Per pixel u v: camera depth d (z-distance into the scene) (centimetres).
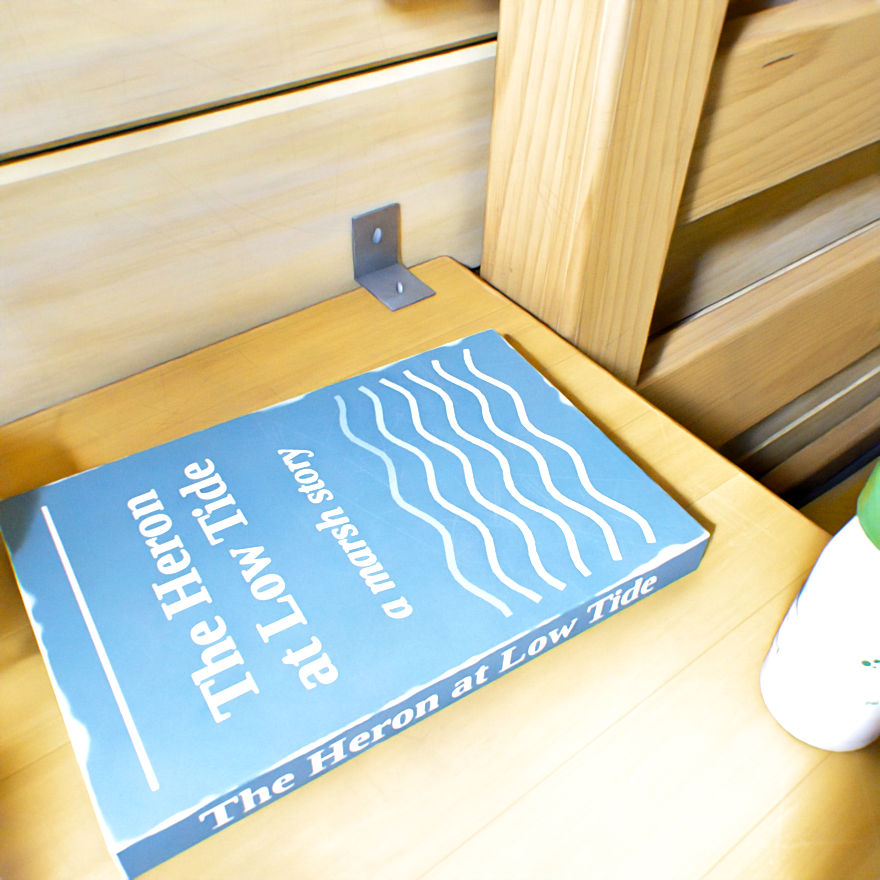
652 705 25.7
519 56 35.5
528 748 24.6
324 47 33.2
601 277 39.4
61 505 27.8
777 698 25.0
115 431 32.9
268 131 33.7
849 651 22.0
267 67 32.2
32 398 33.9
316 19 32.3
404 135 37.9
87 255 32.0
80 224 31.1
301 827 22.8
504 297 40.4
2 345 31.9
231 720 22.9
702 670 26.6
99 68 28.6
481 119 40.2
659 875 22.3
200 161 32.6
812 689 23.5
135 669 23.8
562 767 24.2
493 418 31.6
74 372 34.4
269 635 24.8
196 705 23.1
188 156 32.2
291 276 38.4
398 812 23.2
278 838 22.5
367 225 39.2
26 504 27.8
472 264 45.5
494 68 38.9
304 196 36.5
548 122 35.7
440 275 41.3
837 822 23.5
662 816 23.4
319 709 23.2
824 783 24.2
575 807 23.5
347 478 29.2
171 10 28.9
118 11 27.9
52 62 27.6
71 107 28.7
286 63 32.6
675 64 34.2
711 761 24.6
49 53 27.4
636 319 43.4
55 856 22.0
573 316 39.9
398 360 36.6
